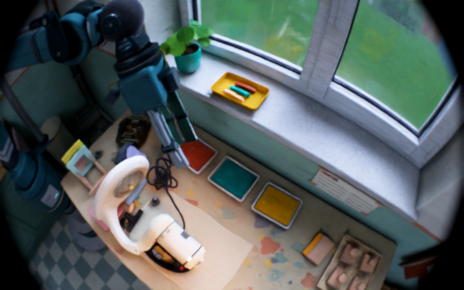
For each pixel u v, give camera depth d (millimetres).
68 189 760
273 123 656
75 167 722
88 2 270
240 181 799
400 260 709
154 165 842
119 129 911
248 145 831
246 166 848
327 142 622
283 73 716
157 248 666
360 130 651
